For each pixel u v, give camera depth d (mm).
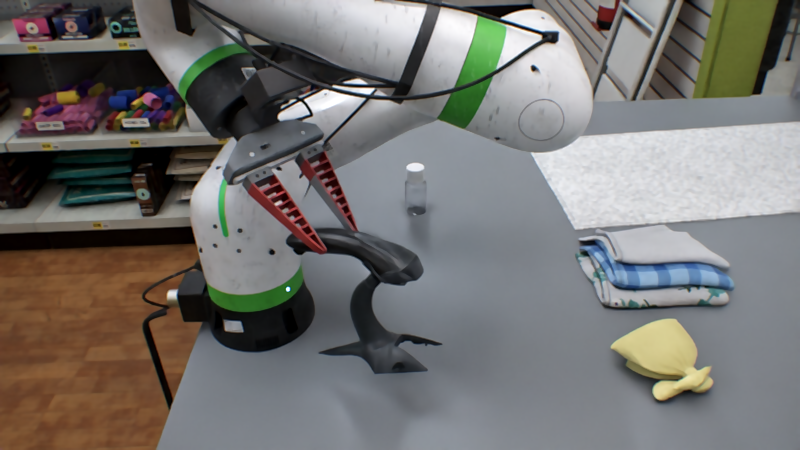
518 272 1045
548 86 689
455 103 700
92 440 1714
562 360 879
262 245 833
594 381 845
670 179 1274
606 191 1242
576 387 838
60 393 1856
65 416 1785
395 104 916
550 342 908
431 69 680
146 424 1753
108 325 2097
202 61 754
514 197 1242
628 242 1031
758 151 1361
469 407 815
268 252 846
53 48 2147
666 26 2186
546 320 947
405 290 1015
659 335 841
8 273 2351
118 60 2478
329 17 677
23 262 2406
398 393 838
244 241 820
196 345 924
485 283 1023
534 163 1355
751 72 2135
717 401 812
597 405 812
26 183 2461
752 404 806
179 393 849
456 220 1180
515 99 690
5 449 1698
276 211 750
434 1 683
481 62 679
